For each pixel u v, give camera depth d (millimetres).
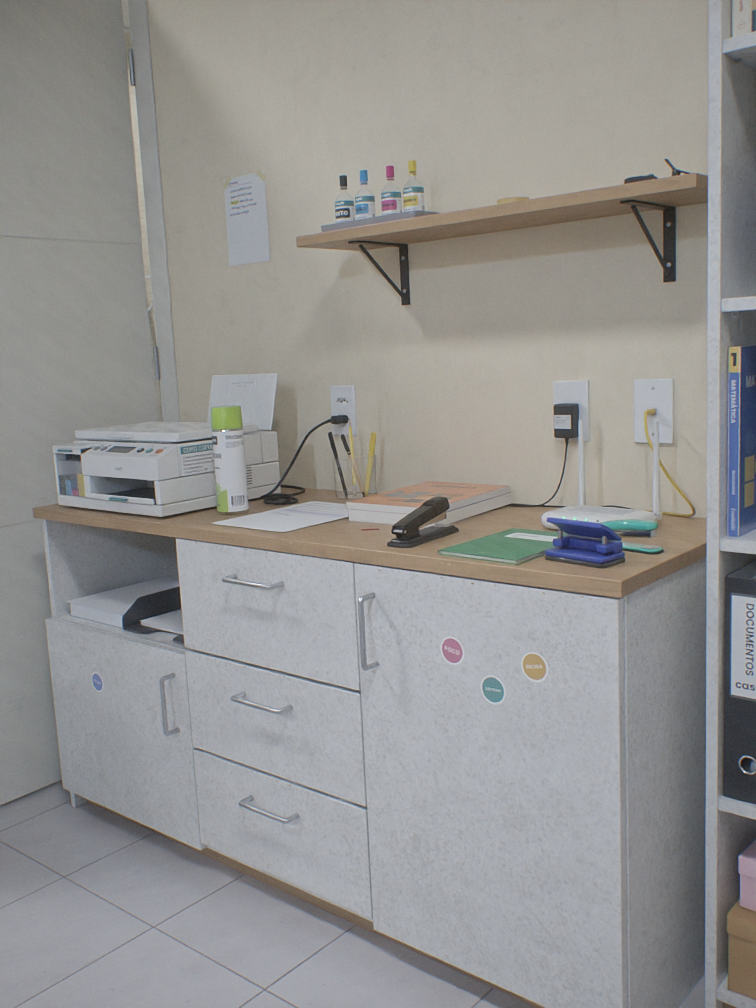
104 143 2571
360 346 2246
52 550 2347
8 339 2397
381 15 2069
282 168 2320
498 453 2045
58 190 2476
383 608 1635
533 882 1518
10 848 2252
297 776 1843
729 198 1374
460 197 2010
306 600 1754
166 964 1791
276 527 1875
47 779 2558
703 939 1671
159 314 2688
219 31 2387
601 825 1421
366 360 2241
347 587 1683
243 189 2413
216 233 2503
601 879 1435
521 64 1876
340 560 1689
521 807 1511
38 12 2404
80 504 2235
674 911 1567
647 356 1800
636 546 1518
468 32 1940
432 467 2164
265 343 2447
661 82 1707
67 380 2530
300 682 1798
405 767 1658
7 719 2459
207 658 1968
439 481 2157
